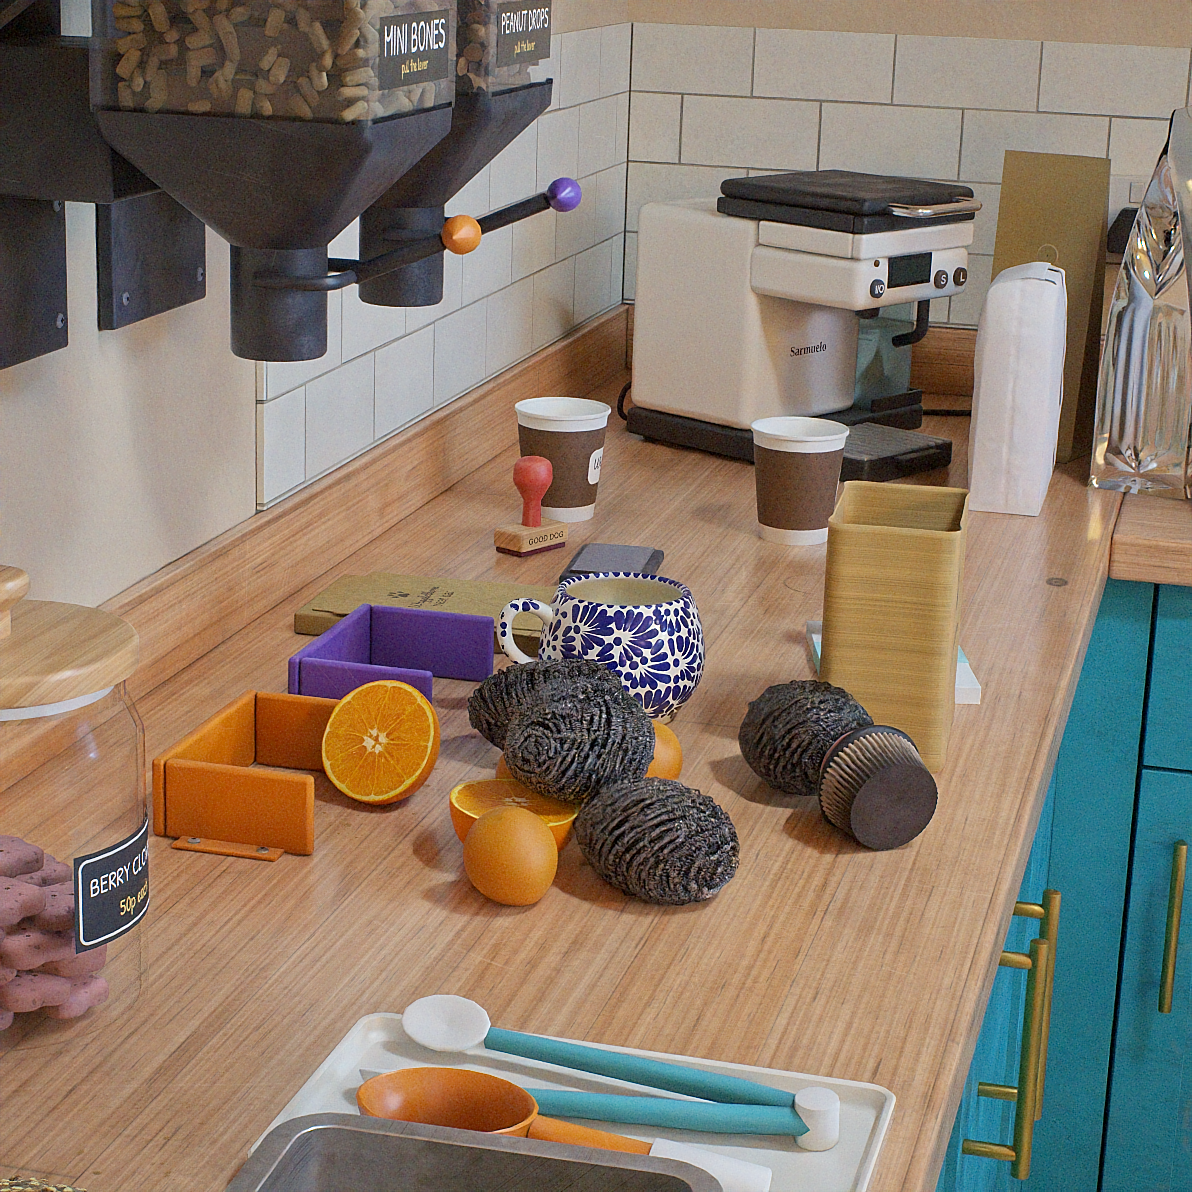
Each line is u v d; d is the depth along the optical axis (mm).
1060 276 2158
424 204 1514
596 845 1316
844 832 1427
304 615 1761
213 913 1287
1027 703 1668
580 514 2105
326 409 1915
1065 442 2389
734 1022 1183
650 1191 892
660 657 1561
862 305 2218
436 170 1482
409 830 1408
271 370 1799
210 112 1270
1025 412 2152
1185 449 2252
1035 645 1799
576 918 1296
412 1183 913
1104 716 2195
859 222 2195
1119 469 2278
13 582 1108
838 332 2395
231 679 1663
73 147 1321
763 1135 1067
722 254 2306
